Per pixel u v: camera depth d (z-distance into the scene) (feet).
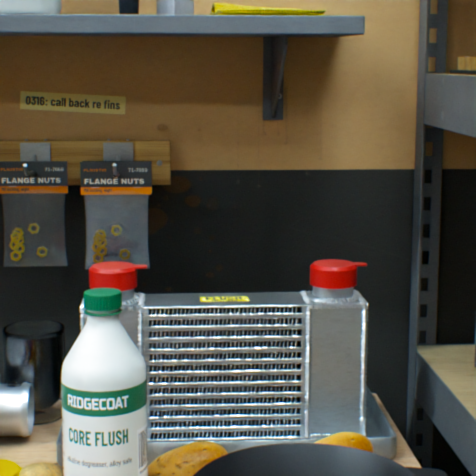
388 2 4.530
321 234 4.684
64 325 4.678
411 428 4.715
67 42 4.471
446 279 4.757
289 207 4.654
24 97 4.492
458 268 4.752
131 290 4.096
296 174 4.631
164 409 4.109
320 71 4.561
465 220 4.716
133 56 4.499
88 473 3.355
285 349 4.100
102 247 4.319
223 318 4.063
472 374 4.303
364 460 3.409
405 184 4.671
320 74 4.564
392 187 4.669
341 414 4.159
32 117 4.515
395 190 4.672
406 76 4.589
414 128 4.631
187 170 4.597
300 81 4.563
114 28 3.894
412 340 4.678
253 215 4.650
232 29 3.922
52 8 4.078
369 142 4.628
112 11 4.461
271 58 4.525
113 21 3.889
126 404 3.341
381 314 4.765
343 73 4.569
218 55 4.521
